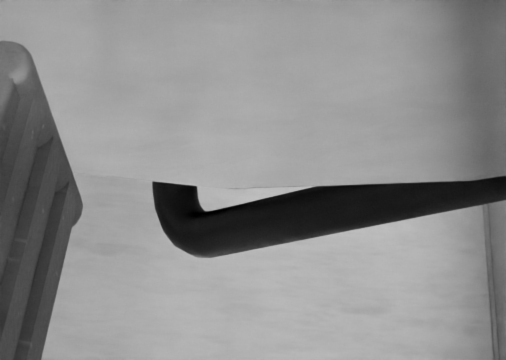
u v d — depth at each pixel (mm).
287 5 123
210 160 189
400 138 180
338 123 170
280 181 207
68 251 467
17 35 129
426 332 565
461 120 171
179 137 174
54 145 84
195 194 370
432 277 573
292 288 525
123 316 476
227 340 502
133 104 156
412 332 560
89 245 473
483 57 143
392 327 553
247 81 148
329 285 537
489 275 594
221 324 501
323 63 142
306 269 531
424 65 145
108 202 481
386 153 189
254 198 522
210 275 502
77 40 131
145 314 482
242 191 519
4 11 121
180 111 161
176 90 151
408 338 558
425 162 197
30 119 79
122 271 479
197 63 141
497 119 171
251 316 510
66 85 147
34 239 80
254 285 514
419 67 145
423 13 127
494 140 184
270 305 517
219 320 501
